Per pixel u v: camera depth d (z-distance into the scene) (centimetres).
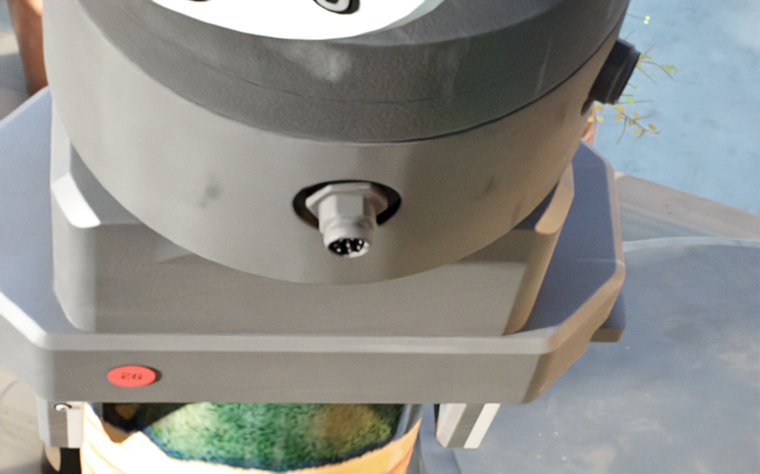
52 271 39.4
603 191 41.5
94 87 31.9
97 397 40.7
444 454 89.3
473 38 28.3
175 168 31.8
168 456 46.6
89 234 35.9
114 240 36.1
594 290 40.4
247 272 37.2
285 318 38.8
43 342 38.9
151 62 29.9
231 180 31.4
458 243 33.6
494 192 32.6
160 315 38.5
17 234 39.7
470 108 29.9
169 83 30.1
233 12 24.5
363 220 31.2
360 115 29.5
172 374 40.0
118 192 33.7
